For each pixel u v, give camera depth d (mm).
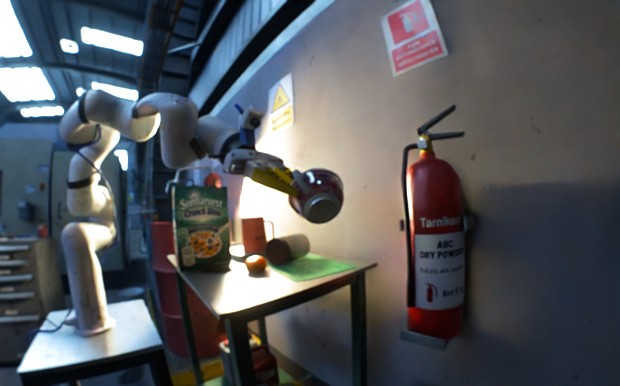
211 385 947
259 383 748
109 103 403
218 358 1190
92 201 487
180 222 719
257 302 451
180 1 1708
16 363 679
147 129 447
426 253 486
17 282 816
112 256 2642
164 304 1201
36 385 213
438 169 489
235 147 394
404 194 521
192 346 962
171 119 356
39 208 1994
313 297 586
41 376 228
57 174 2197
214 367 1155
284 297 487
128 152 19320
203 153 440
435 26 575
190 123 382
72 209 442
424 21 600
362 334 704
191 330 975
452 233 466
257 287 552
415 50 637
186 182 2987
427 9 585
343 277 620
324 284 570
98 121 406
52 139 2254
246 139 397
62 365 269
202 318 1212
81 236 441
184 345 1160
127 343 416
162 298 1209
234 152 365
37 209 1973
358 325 702
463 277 475
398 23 672
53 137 2264
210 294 496
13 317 737
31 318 820
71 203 440
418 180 504
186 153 406
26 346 758
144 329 499
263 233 1014
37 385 215
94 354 339
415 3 613
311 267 730
